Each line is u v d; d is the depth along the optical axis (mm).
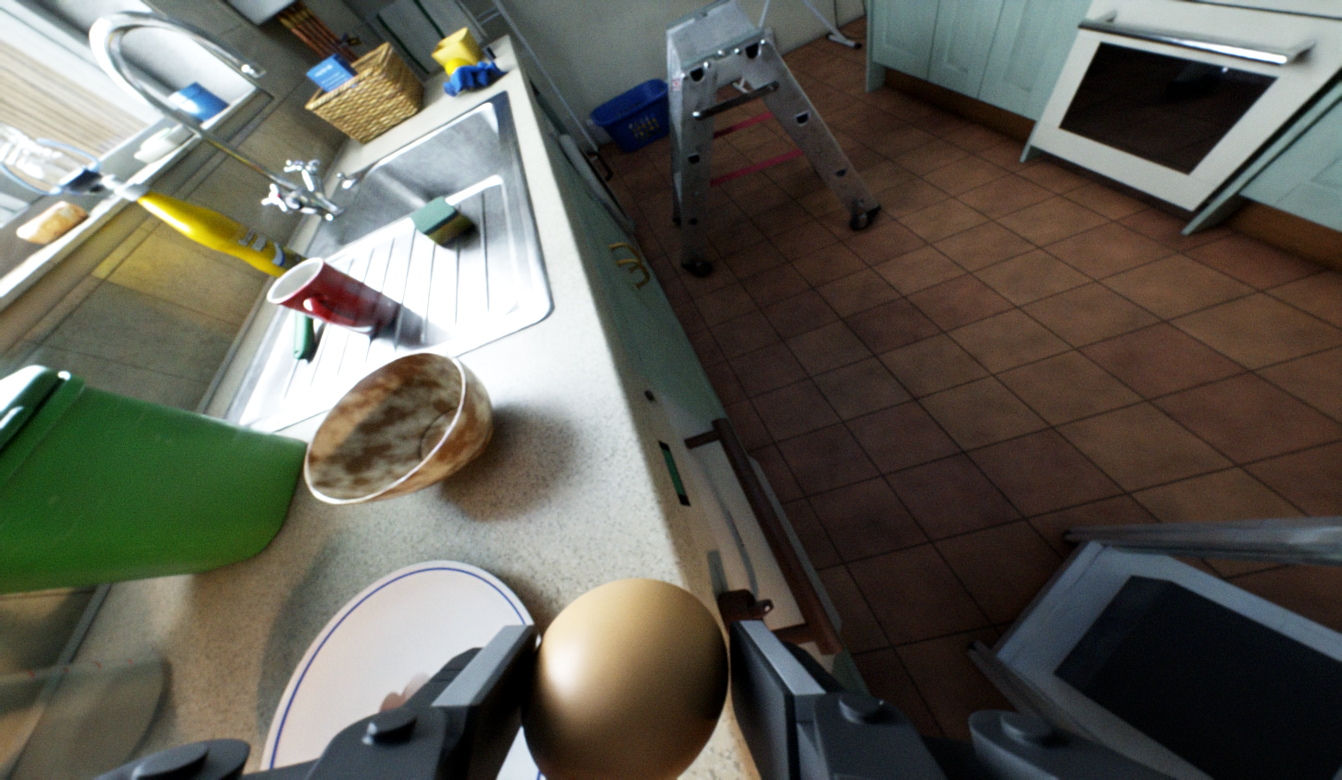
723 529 427
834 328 1279
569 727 61
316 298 425
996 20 1192
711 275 1609
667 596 88
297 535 352
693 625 82
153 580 391
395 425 347
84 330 499
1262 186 882
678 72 1253
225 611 334
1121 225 1131
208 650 317
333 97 1010
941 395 1057
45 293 493
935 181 1459
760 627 87
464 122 902
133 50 907
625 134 2303
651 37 2184
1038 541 836
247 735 265
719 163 2023
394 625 261
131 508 287
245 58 598
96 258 554
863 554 931
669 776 64
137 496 292
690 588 222
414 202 1015
